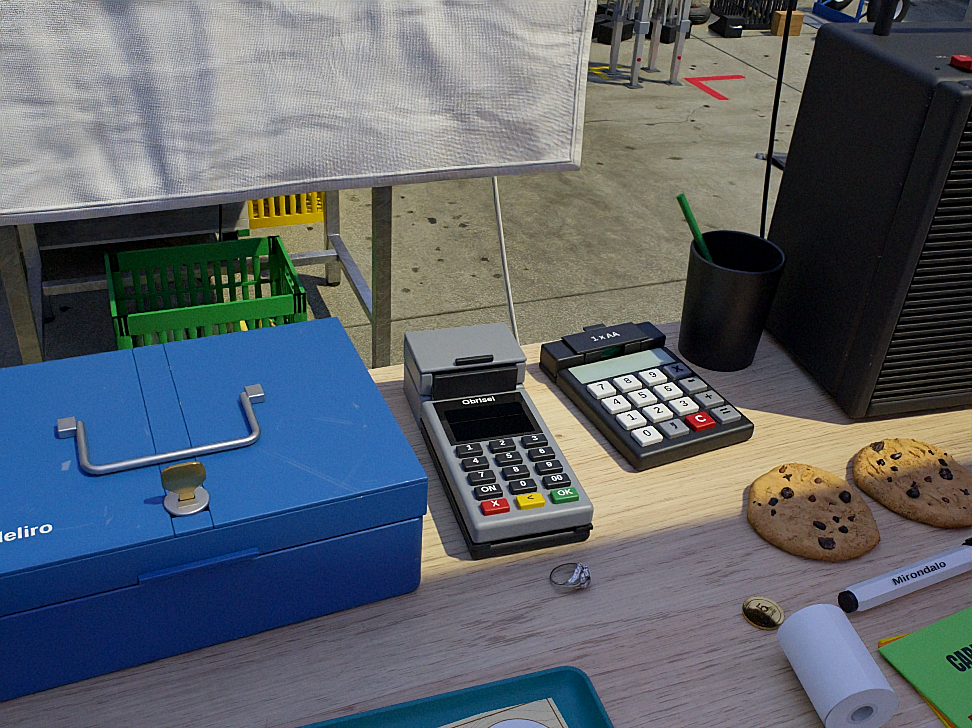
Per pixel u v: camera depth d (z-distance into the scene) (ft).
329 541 1.729
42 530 1.568
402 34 2.218
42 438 1.762
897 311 2.279
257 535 1.654
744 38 16.644
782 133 12.688
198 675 1.705
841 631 1.712
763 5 16.984
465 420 2.208
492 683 1.667
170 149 2.165
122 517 1.606
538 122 2.468
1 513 1.596
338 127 2.282
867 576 2.016
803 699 1.745
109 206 2.184
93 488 1.660
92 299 8.105
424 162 2.415
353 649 1.774
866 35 2.326
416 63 2.267
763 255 2.629
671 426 2.300
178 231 8.135
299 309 7.011
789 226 2.626
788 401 2.536
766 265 2.626
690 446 2.280
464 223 9.794
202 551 1.625
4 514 1.594
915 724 1.716
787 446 2.373
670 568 1.999
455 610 1.867
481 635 1.820
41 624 1.572
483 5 2.252
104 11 1.976
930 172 2.091
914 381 2.436
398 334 7.954
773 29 16.967
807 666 1.693
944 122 2.036
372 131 2.316
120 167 2.152
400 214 9.874
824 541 2.035
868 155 2.282
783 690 1.759
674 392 2.420
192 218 8.118
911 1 20.024
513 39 2.318
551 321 8.287
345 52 2.191
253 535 1.651
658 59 15.221
